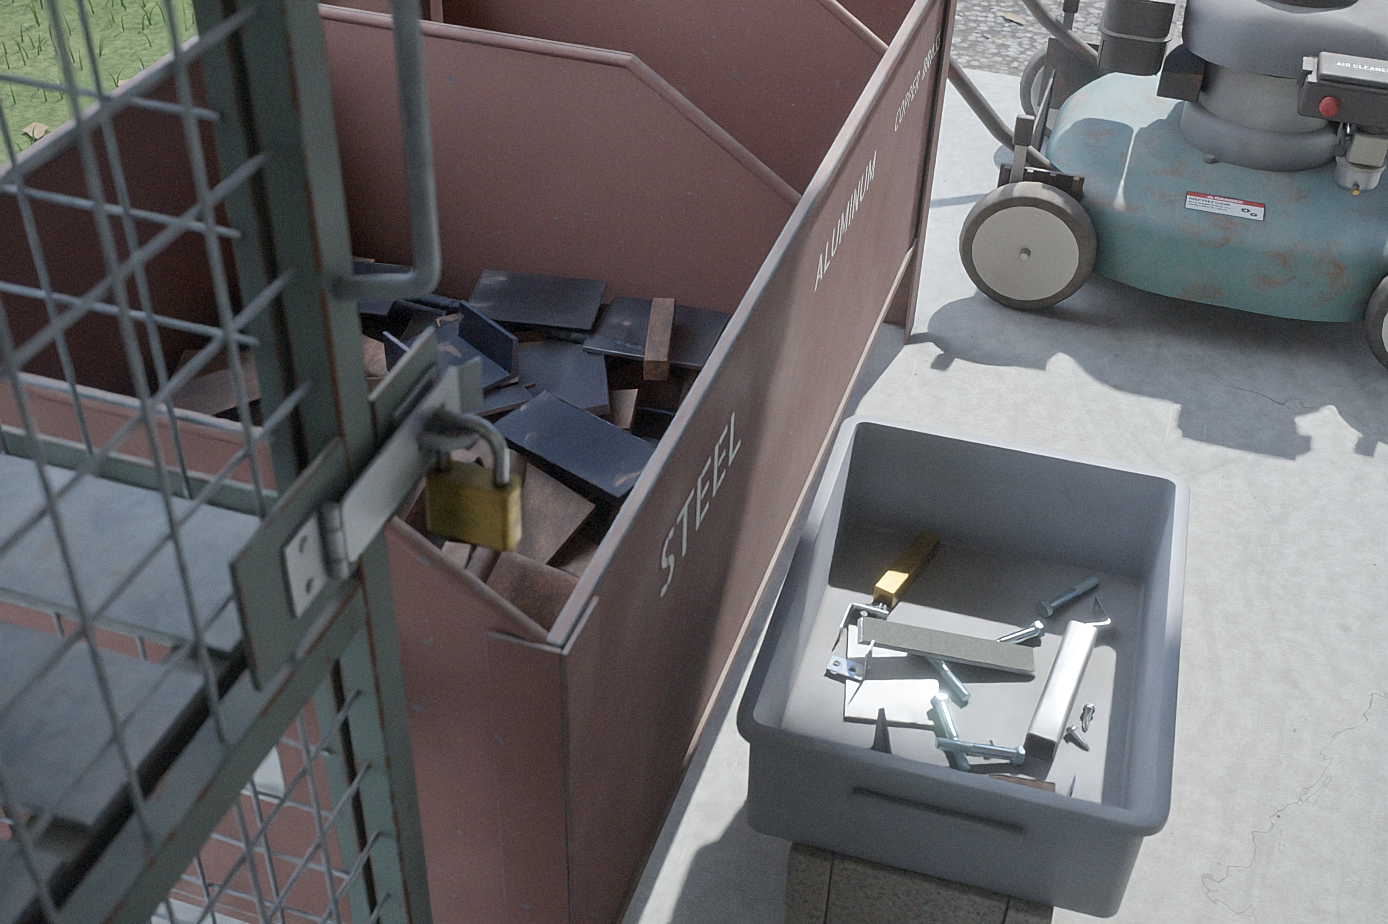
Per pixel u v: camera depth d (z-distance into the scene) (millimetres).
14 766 607
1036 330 2087
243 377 1203
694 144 1278
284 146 575
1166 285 2038
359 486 660
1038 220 2040
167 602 681
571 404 1179
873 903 1170
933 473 1395
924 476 1400
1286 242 1970
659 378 1223
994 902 1129
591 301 1307
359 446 671
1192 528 1769
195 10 593
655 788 1192
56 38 445
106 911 561
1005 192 2035
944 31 1789
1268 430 1921
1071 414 1937
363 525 672
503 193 1367
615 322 1298
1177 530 1276
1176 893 1373
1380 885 1385
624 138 1296
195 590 688
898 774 1071
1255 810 1449
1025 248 2067
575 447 1138
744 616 1396
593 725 946
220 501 755
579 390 1224
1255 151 2072
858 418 1387
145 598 683
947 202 2362
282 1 540
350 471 668
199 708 644
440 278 1445
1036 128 2254
